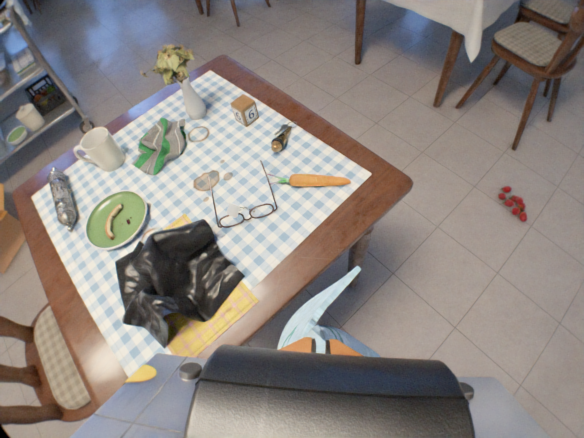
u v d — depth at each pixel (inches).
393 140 69.39
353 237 25.76
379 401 2.10
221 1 112.82
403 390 2.17
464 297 50.77
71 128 82.77
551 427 39.19
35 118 69.13
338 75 82.69
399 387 2.19
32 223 29.59
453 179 62.79
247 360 2.42
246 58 90.61
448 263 54.02
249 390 2.15
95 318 24.00
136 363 22.01
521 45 54.59
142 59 96.86
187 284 24.34
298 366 2.38
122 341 22.91
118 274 25.44
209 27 102.84
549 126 68.08
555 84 60.84
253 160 30.95
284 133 31.24
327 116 75.04
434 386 2.20
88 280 25.78
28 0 159.64
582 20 40.15
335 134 31.78
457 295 51.06
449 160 65.30
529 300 49.25
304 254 25.35
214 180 30.09
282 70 85.93
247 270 25.07
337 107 76.34
